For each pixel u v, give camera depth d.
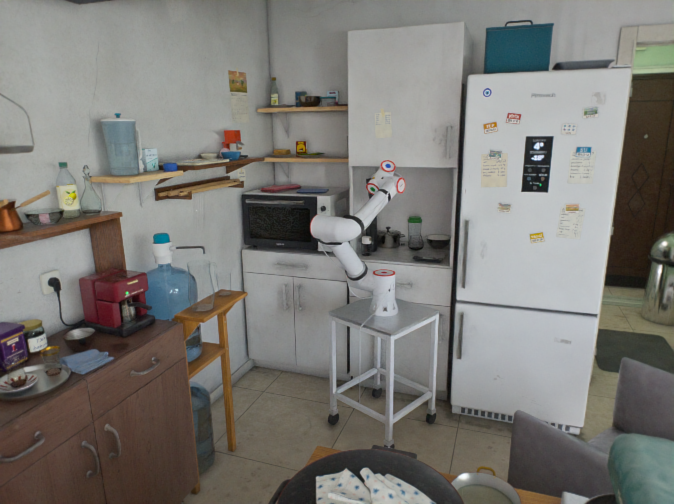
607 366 3.296
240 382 3.165
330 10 3.087
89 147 1.943
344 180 3.335
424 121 2.503
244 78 3.010
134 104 2.156
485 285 2.480
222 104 2.806
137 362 1.709
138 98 2.176
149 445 1.802
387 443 2.402
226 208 2.927
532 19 2.729
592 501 0.836
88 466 1.533
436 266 2.691
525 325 2.462
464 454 2.440
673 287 3.883
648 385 1.769
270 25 3.242
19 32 1.637
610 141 2.139
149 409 1.787
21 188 1.684
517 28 2.275
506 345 2.521
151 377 1.784
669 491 0.652
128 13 2.085
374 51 2.501
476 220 2.416
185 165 2.230
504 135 2.277
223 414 2.811
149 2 2.197
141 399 1.742
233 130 2.706
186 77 2.482
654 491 0.654
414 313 2.496
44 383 1.474
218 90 2.758
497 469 2.330
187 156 2.537
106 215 1.828
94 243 1.968
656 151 4.510
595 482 1.328
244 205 3.058
